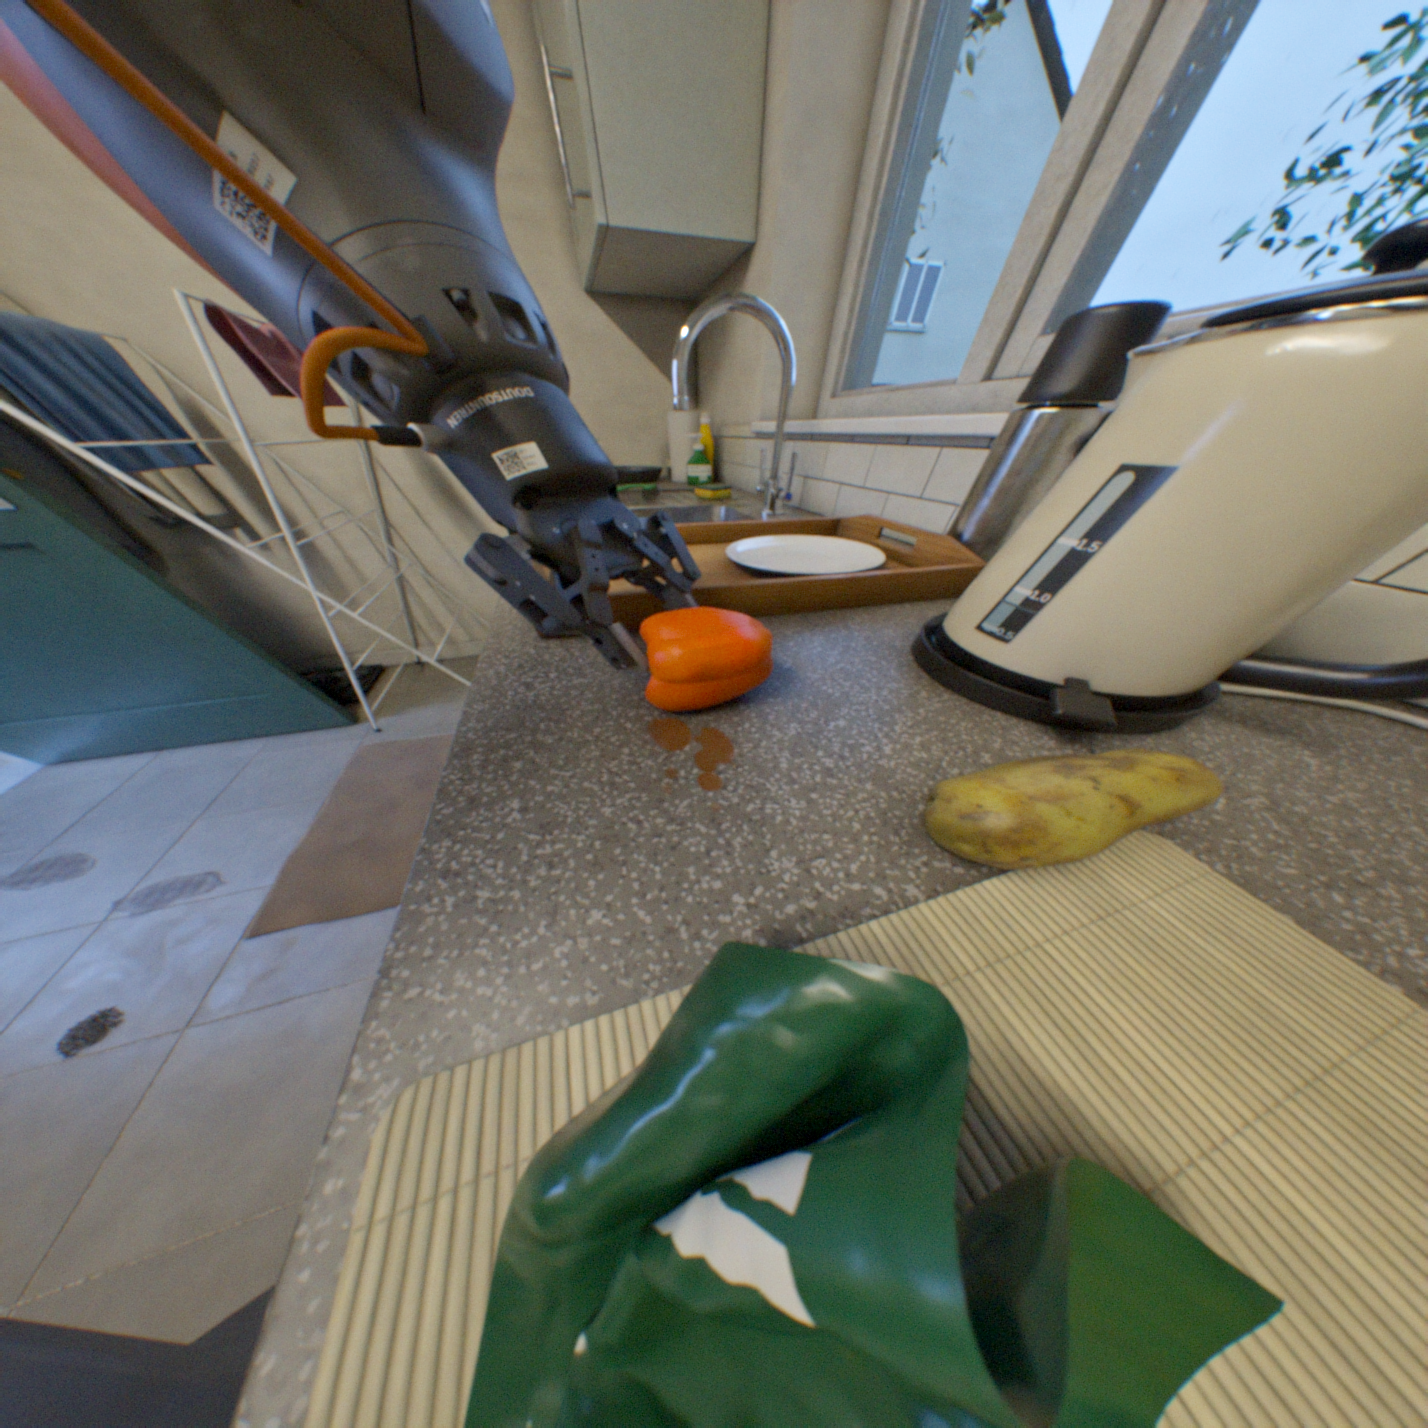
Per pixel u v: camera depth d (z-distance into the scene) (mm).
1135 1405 66
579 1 536
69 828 1056
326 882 924
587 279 948
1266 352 129
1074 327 286
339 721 1388
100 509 1085
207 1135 597
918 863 157
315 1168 92
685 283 970
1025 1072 104
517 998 119
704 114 631
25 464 982
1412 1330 74
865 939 131
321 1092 636
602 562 191
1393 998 118
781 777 196
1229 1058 107
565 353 1114
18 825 1062
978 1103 99
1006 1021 113
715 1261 58
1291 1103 99
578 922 138
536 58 766
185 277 858
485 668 284
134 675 1089
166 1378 117
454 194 129
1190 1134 95
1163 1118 97
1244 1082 103
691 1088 75
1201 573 162
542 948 131
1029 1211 61
